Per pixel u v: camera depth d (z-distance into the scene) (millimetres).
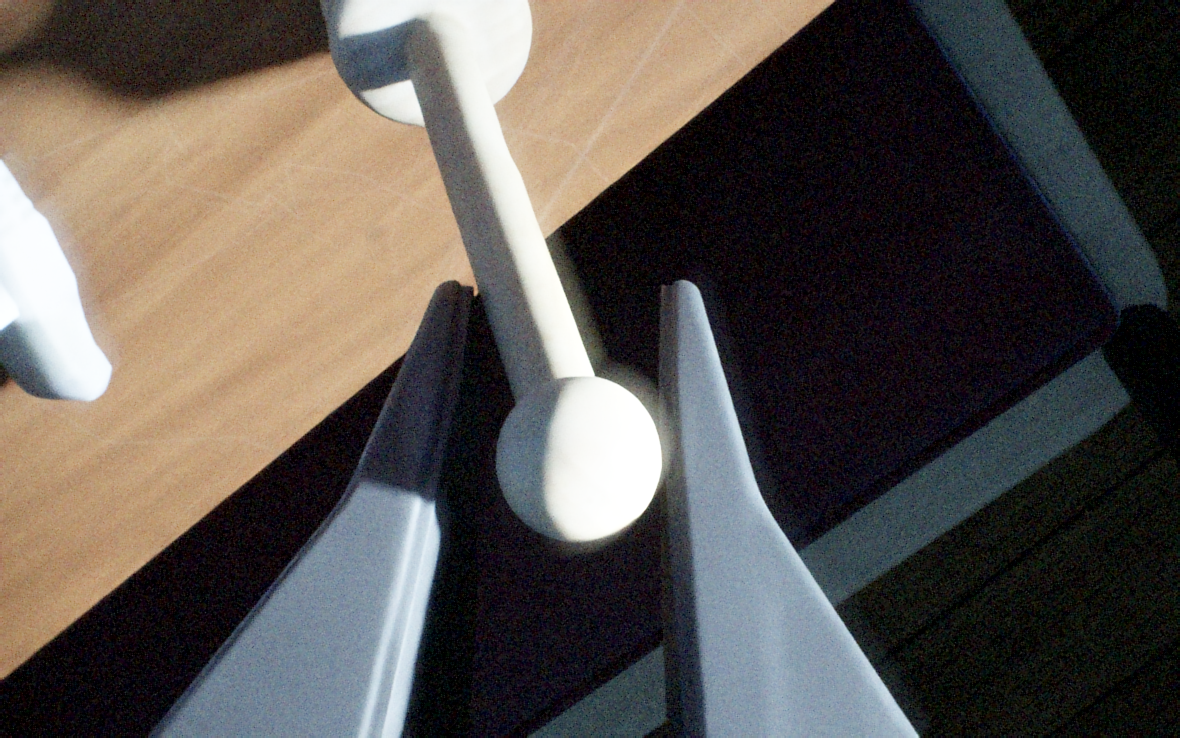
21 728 655
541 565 666
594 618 680
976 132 626
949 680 1343
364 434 633
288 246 291
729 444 190
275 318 295
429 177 290
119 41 274
